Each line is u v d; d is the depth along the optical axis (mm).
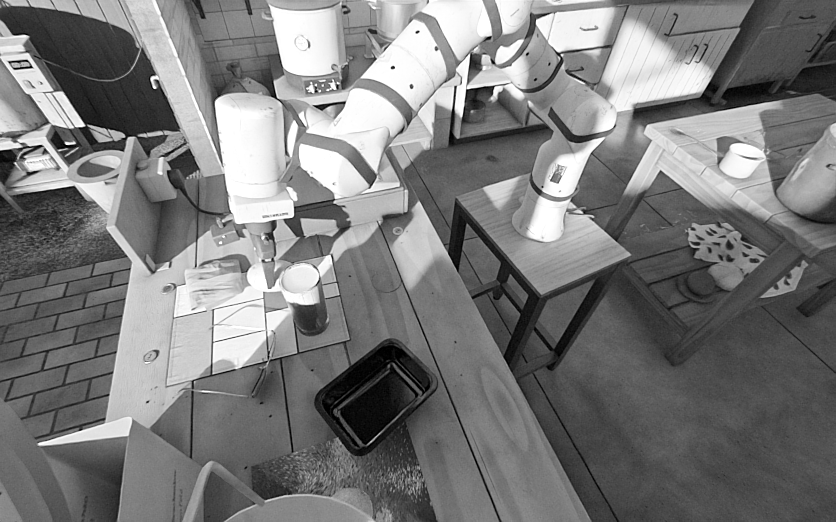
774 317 1908
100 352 1708
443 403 684
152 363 721
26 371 1644
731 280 1722
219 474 322
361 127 598
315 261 891
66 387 1603
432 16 612
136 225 834
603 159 2767
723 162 1315
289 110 624
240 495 585
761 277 1287
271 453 625
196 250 911
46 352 1706
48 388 1599
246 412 666
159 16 1643
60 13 2125
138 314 790
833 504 1383
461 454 630
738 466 1459
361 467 613
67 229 2198
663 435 1527
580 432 1528
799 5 2785
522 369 1549
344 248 923
